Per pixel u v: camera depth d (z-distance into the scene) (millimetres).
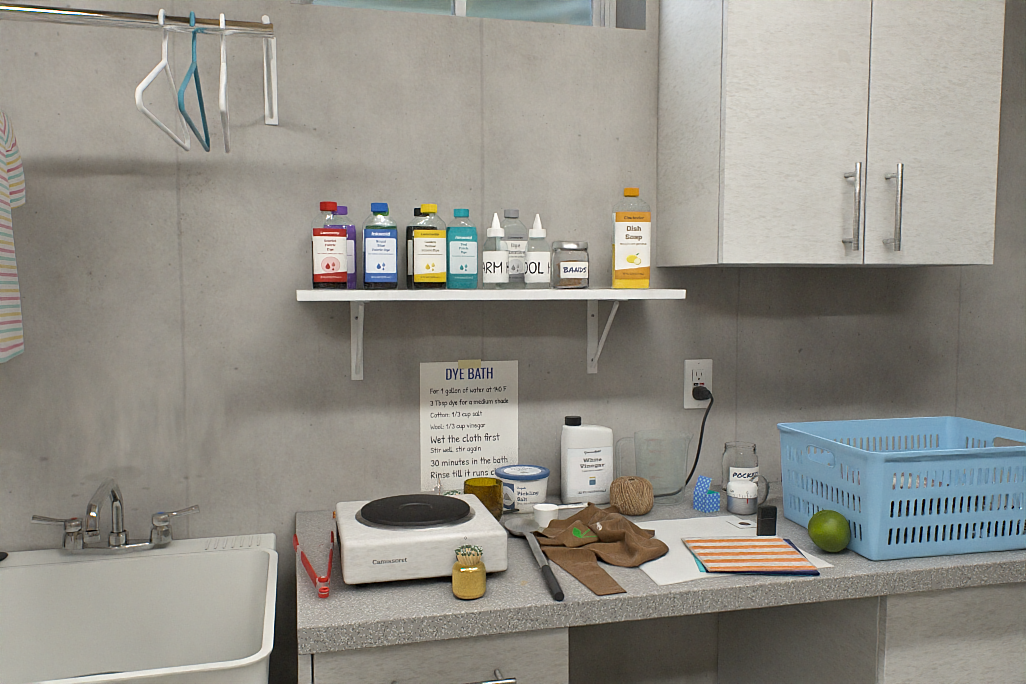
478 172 1827
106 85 1640
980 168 1765
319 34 1728
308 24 1721
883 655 1474
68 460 1671
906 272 2103
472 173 1824
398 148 1782
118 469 1694
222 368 1728
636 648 1997
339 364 1784
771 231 1660
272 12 1703
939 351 2142
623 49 1886
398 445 1827
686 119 1774
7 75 1599
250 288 1730
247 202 1717
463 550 1303
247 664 1167
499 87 1825
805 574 1387
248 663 1168
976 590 1506
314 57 1729
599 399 1931
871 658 1502
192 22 1371
